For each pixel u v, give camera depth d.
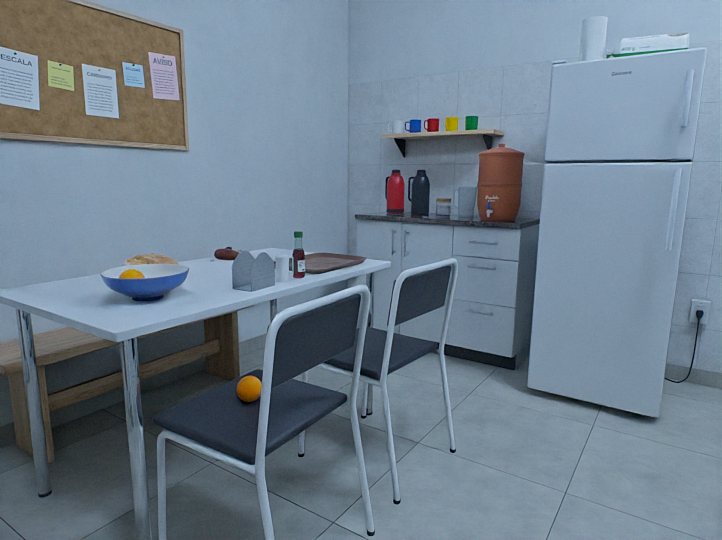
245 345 3.106
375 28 3.515
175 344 2.674
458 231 2.889
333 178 3.686
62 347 1.901
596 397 2.374
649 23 2.612
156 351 2.580
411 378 2.765
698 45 2.510
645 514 1.652
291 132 3.252
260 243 3.126
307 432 2.163
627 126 2.136
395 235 3.132
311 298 3.624
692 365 2.731
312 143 3.441
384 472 1.873
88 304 1.421
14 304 1.462
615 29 2.702
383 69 3.528
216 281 1.758
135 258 1.797
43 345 1.921
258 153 3.027
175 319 1.299
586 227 2.287
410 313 1.716
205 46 2.625
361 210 3.810
